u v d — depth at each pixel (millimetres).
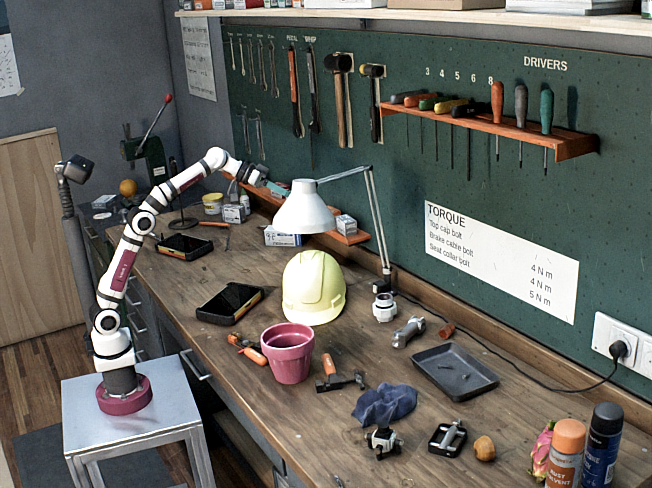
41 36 3413
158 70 3819
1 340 3757
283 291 2099
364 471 1387
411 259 2090
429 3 1411
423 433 1491
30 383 3388
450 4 1350
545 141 1309
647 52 1202
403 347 1842
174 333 2270
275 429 1548
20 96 3448
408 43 1823
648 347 1326
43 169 3624
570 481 1175
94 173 3798
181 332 2081
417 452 1431
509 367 1708
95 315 1781
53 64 3493
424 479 1347
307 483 1403
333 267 2069
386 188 2114
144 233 1790
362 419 1547
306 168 2570
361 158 2200
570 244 1487
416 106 1713
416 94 1774
